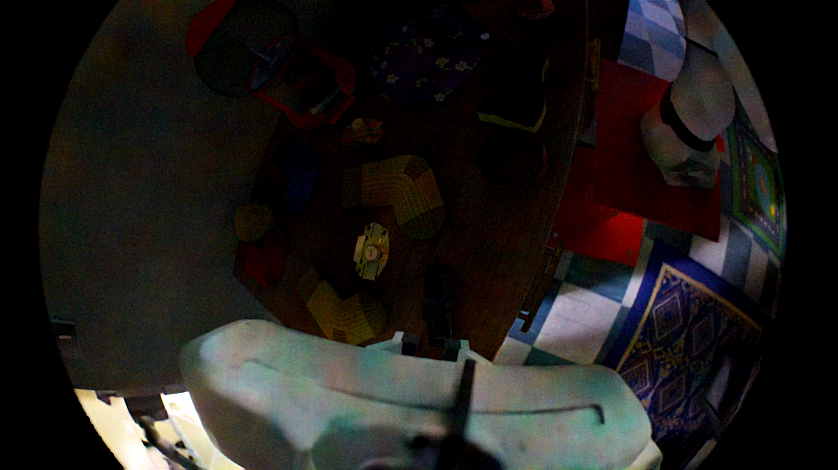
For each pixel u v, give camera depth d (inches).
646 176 13.64
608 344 33.15
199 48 6.92
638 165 13.95
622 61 33.89
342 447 2.26
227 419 2.12
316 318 13.53
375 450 2.21
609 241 34.92
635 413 2.23
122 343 9.11
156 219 11.72
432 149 12.20
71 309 4.37
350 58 15.24
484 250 10.85
